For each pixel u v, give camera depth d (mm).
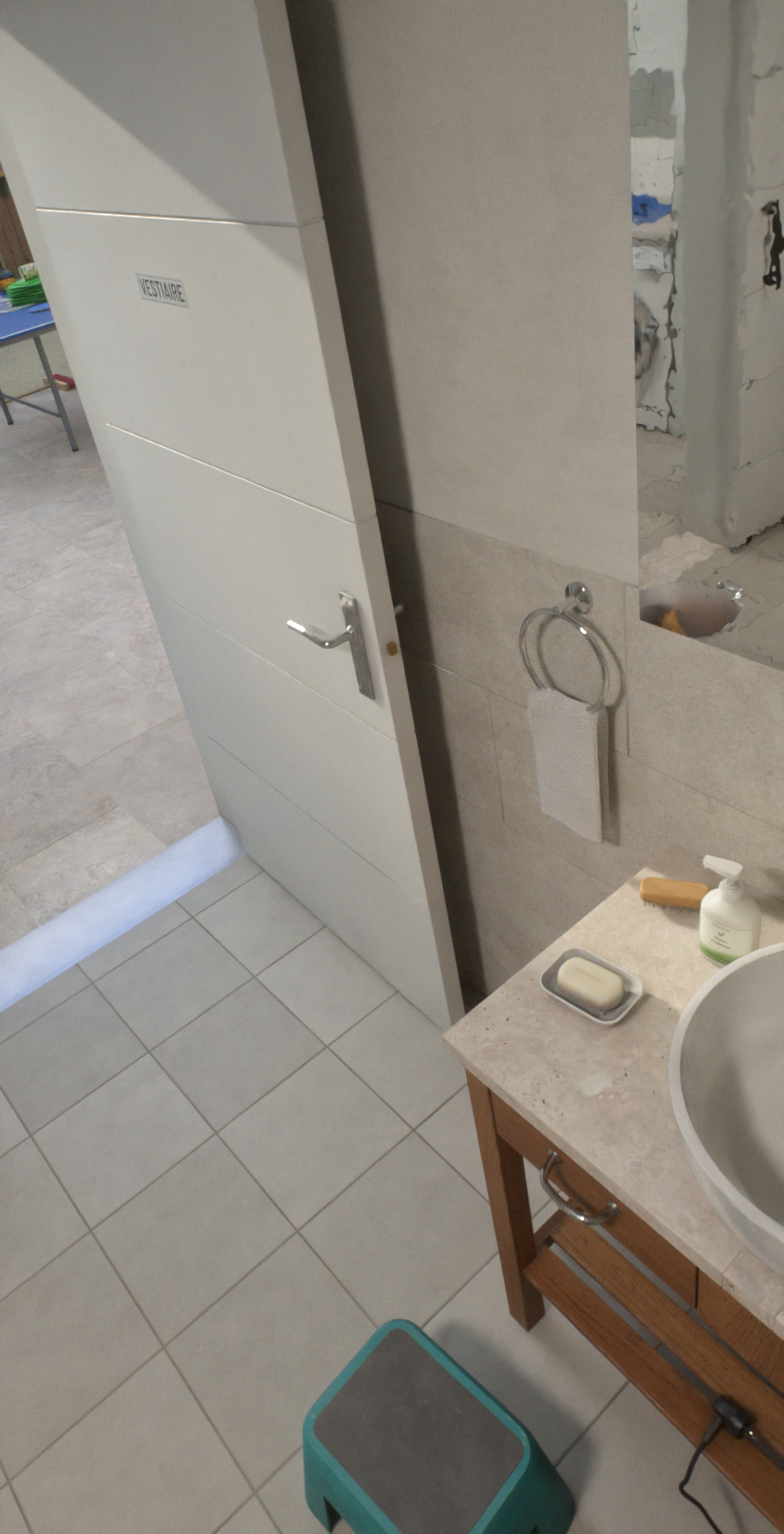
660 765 1487
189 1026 2425
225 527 1928
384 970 2404
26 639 4202
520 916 2042
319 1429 1494
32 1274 1991
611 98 1047
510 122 1157
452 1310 1811
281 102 1228
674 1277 1192
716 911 1298
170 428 1914
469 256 1303
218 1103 2238
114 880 2895
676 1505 1534
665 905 1455
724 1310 1137
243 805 2681
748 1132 1135
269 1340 1820
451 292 1359
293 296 1384
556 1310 1783
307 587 1771
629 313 1158
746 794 1378
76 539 4987
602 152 1085
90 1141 2213
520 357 1320
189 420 1831
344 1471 1447
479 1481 1411
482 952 2261
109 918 2764
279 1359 1792
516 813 1863
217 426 1753
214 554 2033
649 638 1377
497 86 1147
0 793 3335
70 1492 1678
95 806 3194
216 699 2448
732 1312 1124
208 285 1551
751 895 1445
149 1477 1677
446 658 1792
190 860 2904
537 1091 1248
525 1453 1429
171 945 2651
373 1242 1933
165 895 2802
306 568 1739
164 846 2981
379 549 1587
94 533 5013
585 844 1738
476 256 1294
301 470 1593
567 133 1107
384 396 1579
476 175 1231
